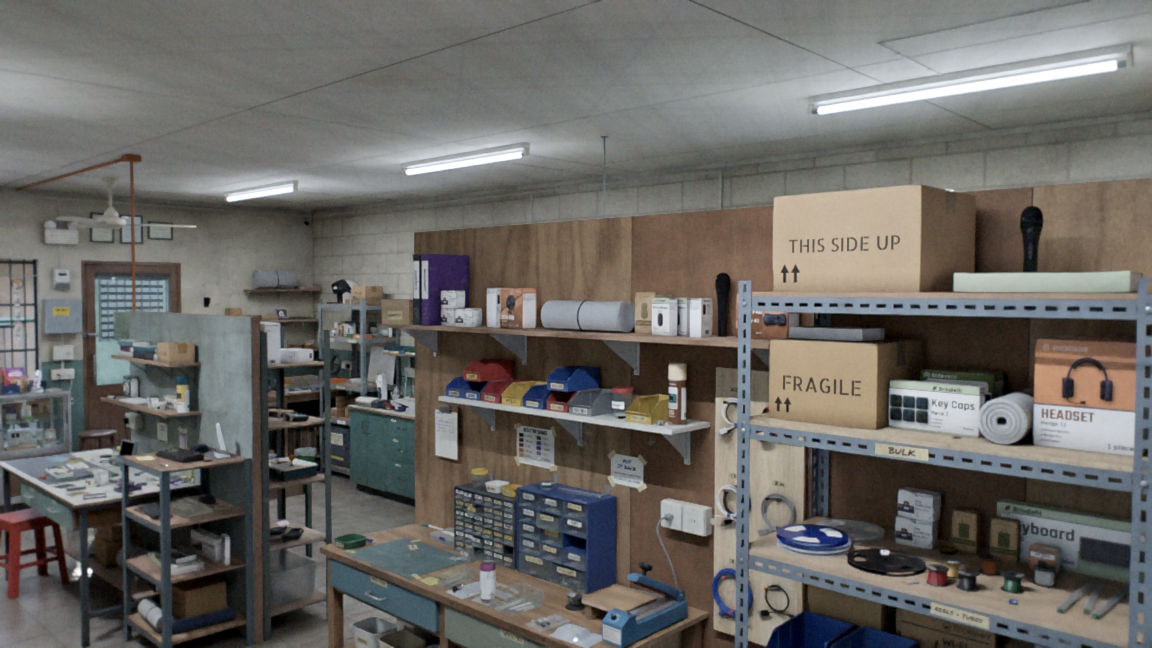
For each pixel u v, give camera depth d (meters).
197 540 4.541
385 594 3.154
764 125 4.418
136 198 7.987
